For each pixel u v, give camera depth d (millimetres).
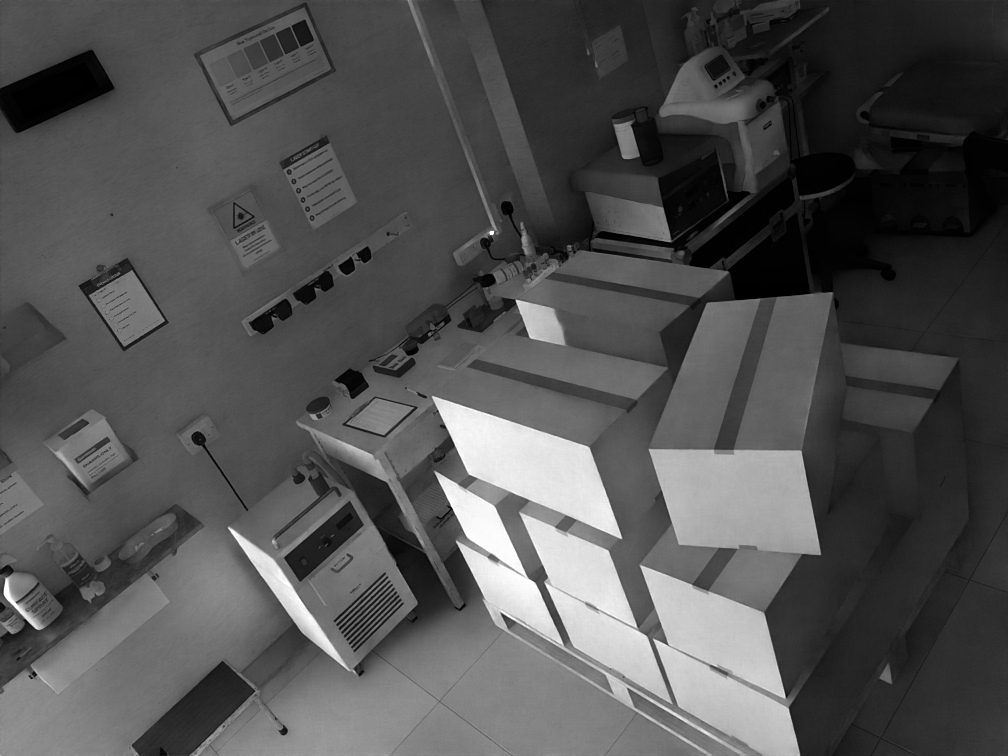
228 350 2759
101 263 2442
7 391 2334
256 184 2722
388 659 2952
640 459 1986
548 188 3423
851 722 2093
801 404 1717
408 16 2998
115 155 2415
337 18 2812
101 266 2433
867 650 2079
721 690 2006
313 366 2990
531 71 3246
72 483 2491
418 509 3073
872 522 2043
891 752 2101
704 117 3212
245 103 2642
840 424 2053
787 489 1682
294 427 2982
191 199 2587
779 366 1849
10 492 2385
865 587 2007
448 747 2565
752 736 2037
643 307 2274
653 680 2254
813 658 1900
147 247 2523
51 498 2464
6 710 2485
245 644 3005
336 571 2673
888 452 2045
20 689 2502
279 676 3069
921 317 3513
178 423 2687
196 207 2602
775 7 3937
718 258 3215
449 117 3202
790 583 1759
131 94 2415
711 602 1803
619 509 1966
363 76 2918
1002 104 3252
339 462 3141
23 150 2256
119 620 2541
